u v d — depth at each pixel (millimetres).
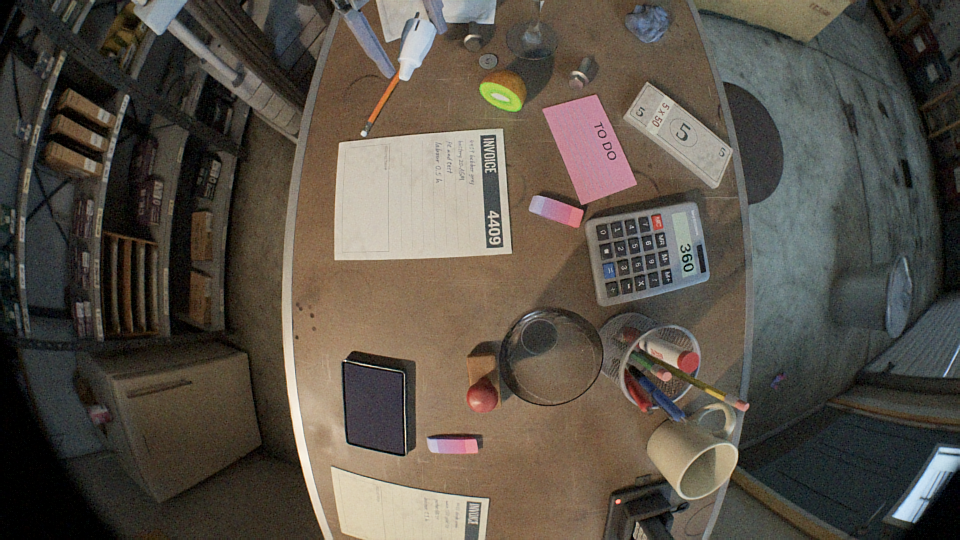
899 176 1457
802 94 1546
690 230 350
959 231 1015
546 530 265
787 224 1332
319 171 375
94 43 447
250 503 554
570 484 288
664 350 236
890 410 540
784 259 1287
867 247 1302
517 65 416
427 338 333
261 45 684
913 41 1547
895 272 773
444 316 340
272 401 1063
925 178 1486
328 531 241
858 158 1461
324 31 1003
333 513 255
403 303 342
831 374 1105
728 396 181
